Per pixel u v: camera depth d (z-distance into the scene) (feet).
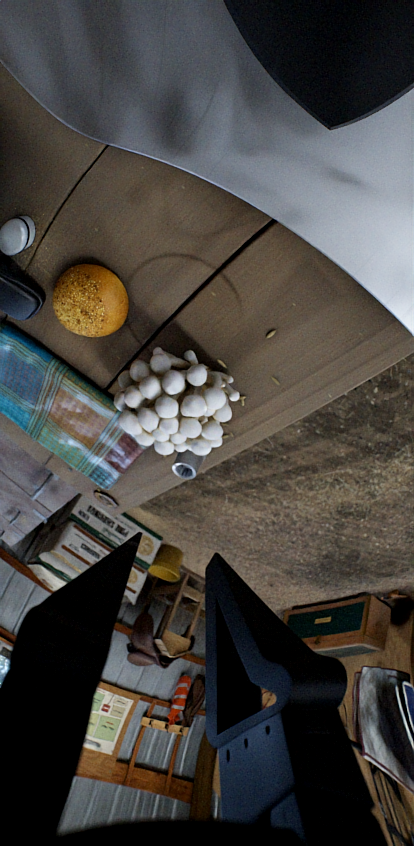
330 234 0.641
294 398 1.030
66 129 0.611
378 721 4.828
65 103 0.540
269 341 0.932
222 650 0.328
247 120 0.488
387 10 0.377
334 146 0.478
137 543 0.380
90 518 7.445
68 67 0.508
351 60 0.395
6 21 0.513
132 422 0.919
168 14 0.438
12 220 0.789
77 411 1.318
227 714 0.261
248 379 1.036
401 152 0.448
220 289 0.872
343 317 0.817
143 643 7.927
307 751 0.167
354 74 0.399
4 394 1.389
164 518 7.731
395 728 4.875
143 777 6.987
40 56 0.515
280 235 0.729
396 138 0.439
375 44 0.386
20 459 2.671
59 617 0.210
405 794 5.348
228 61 0.440
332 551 6.761
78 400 1.263
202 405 0.850
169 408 0.845
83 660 0.171
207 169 0.610
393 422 4.312
